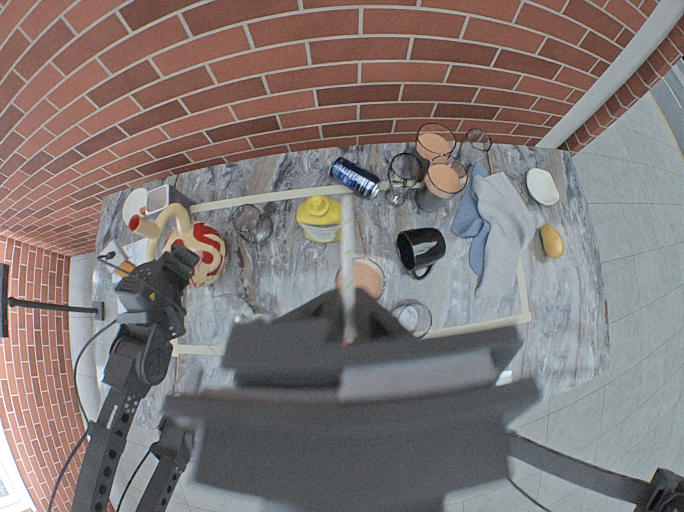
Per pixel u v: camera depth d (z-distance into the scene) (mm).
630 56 330
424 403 55
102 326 608
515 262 595
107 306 619
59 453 838
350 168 607
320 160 680
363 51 484
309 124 729
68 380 1225
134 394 255
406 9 372
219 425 57
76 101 378
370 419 54
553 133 849
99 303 610
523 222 596
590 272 599
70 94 348
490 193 607
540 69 479
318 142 824
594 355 549
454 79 567
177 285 402
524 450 284
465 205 641
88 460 158
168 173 835
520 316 586
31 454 574
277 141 789
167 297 306
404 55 497
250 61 471
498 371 74
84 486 130
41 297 1130
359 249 631
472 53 473
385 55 497
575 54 388
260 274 626
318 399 67
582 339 562
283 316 98
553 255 576
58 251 1304
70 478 809
